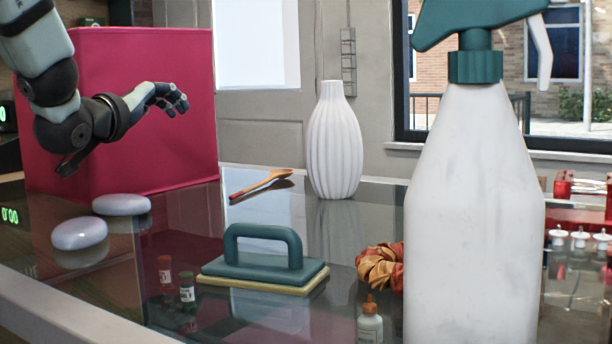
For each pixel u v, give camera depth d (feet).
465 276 1.184
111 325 1.485
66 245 2.106
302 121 11.009
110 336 1.420
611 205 2.134
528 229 1.143
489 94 1.151
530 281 1.168
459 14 1.139
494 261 1.161
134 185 3.048
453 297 1.200
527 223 1.140
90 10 11.627
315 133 2.778
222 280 1.746
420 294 1.233
